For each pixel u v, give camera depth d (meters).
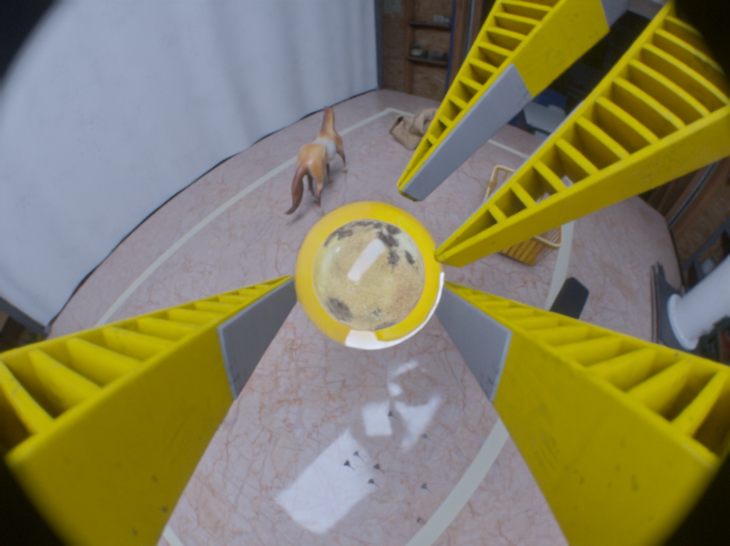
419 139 0.611
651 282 0.318
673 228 0.852
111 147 0.351
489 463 0.212
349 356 0.306
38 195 0.222
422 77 1.570
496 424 0.239
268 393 0.279
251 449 0.235
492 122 0.068
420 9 1.126
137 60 0.279
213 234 0.451
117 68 0.255
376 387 0.281
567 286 0.319
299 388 0.283
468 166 0.543
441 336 0.314
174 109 0.434
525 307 0.057
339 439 0.246
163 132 0.443
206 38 0.368
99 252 0.426
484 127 0.070
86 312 0.349
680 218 0.780
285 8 0.457
